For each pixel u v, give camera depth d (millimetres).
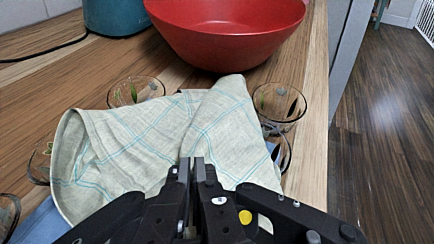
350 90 1682
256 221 92
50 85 286
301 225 75
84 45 386
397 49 2370
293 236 76
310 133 270
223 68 323
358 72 1915
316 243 68
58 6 470
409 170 1083
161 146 178
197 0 480
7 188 182
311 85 360
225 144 165
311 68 405
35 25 425
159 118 205
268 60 417
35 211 169
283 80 367
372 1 905
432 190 1007
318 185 208
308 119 292
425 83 1814
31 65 317
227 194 101
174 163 161
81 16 487
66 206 124
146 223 68
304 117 295
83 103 267
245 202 92
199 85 335
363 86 1736
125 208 81
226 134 170
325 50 470
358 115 1438
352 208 903
